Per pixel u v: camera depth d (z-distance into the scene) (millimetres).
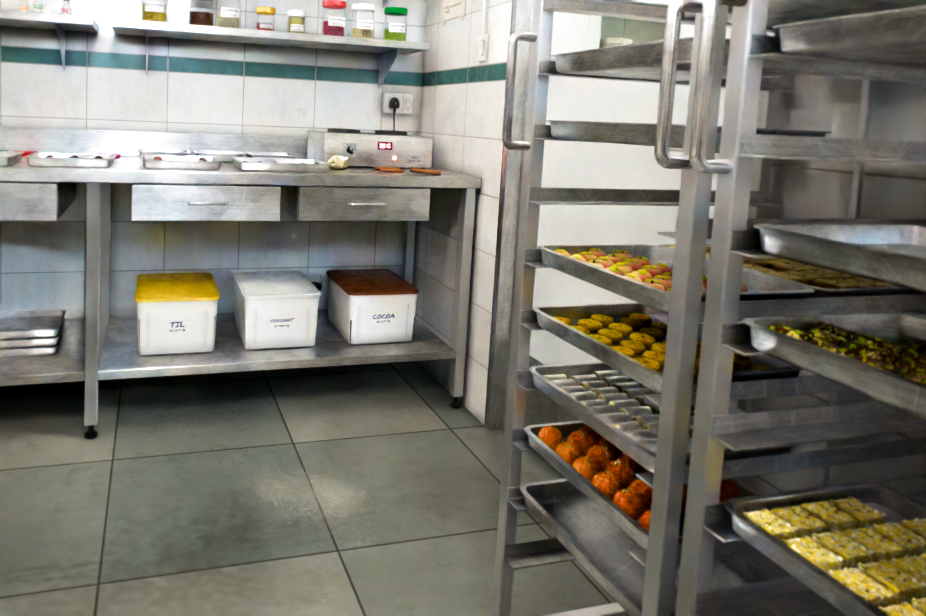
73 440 2135
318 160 2475
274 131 2815
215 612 1430
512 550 1187
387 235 2997
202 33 2457
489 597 1510
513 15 2224
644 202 1174
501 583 1190
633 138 910
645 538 874
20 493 1835
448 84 2701
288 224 2871
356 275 2716
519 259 1150
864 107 1085
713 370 750
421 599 1495
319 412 2411
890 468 1068
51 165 2079
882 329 786
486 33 2399
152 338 2281
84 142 2600
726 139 738
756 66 721
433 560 1629
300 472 2003
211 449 2116
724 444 736
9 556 1579
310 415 2384
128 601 1452
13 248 2590
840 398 1147
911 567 664
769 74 932
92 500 1816
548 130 1123
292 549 1648
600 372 1160
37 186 2018
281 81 2802
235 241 2817
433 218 2821
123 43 2622
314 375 2751
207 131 2742
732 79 732
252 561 1597
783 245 691
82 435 2170
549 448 1084
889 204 1076
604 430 955
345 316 2520
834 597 632
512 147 1116
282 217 2861
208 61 2715
